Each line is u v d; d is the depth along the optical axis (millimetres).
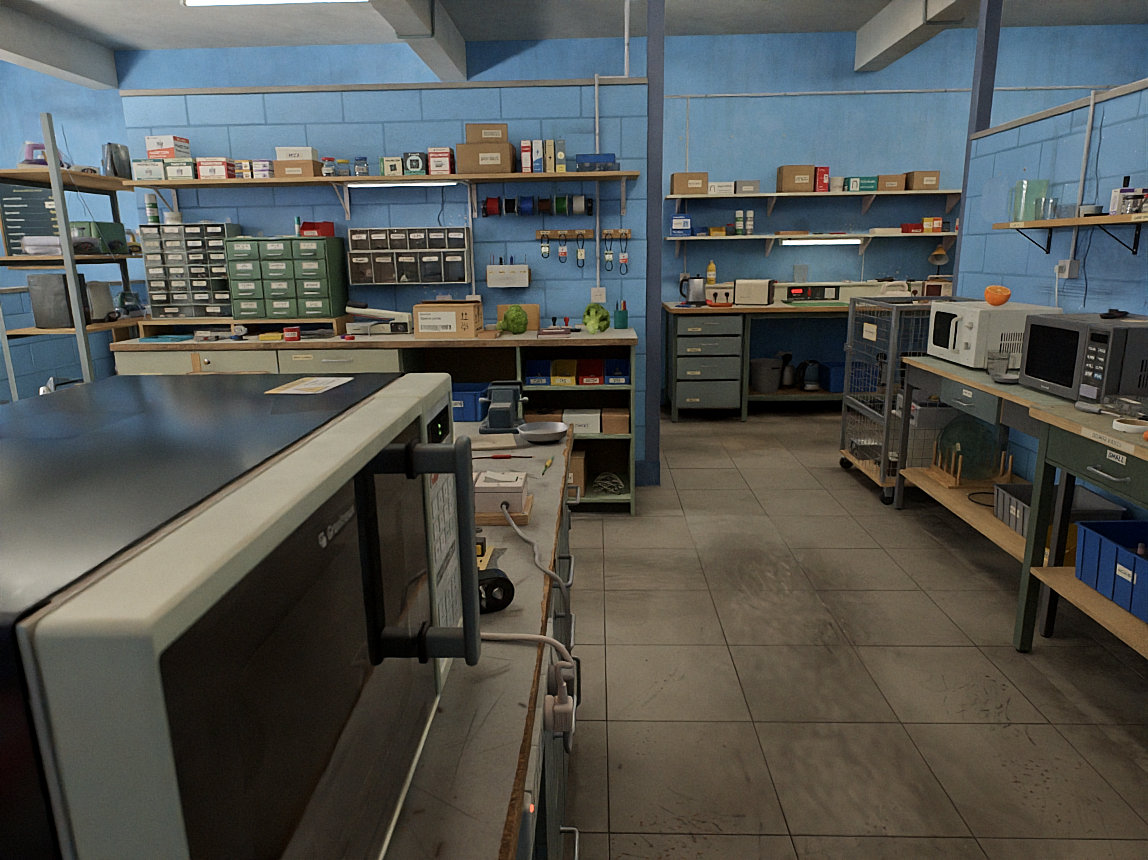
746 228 5703
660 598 2746
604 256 3790
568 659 783
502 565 991
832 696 2129
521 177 3481
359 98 3658
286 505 350
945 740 1933
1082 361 2344
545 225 3765
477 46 5596
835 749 1905
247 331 3517
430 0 4421
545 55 5594
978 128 3897
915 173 5468
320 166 3624
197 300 3800
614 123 3644
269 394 620
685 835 1633
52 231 6004
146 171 3583
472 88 3631
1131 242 2747
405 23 4222
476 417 3566
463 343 3411
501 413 1707
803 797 1740
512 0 4699
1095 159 2944
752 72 5572
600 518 3577
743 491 3941
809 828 1647
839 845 1599
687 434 5175
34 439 477
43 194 5940
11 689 243
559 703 784
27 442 470
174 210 3803
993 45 3805
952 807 1701
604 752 1907
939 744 1918
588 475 3969
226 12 4844
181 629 257
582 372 3678
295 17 4967
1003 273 3619
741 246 5862
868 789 1762
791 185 5538
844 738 1947
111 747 247
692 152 5715
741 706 2089
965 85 5543
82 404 590
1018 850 1578
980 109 3876
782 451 4704
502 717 667
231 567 292
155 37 5369
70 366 5228
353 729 526
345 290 3829
